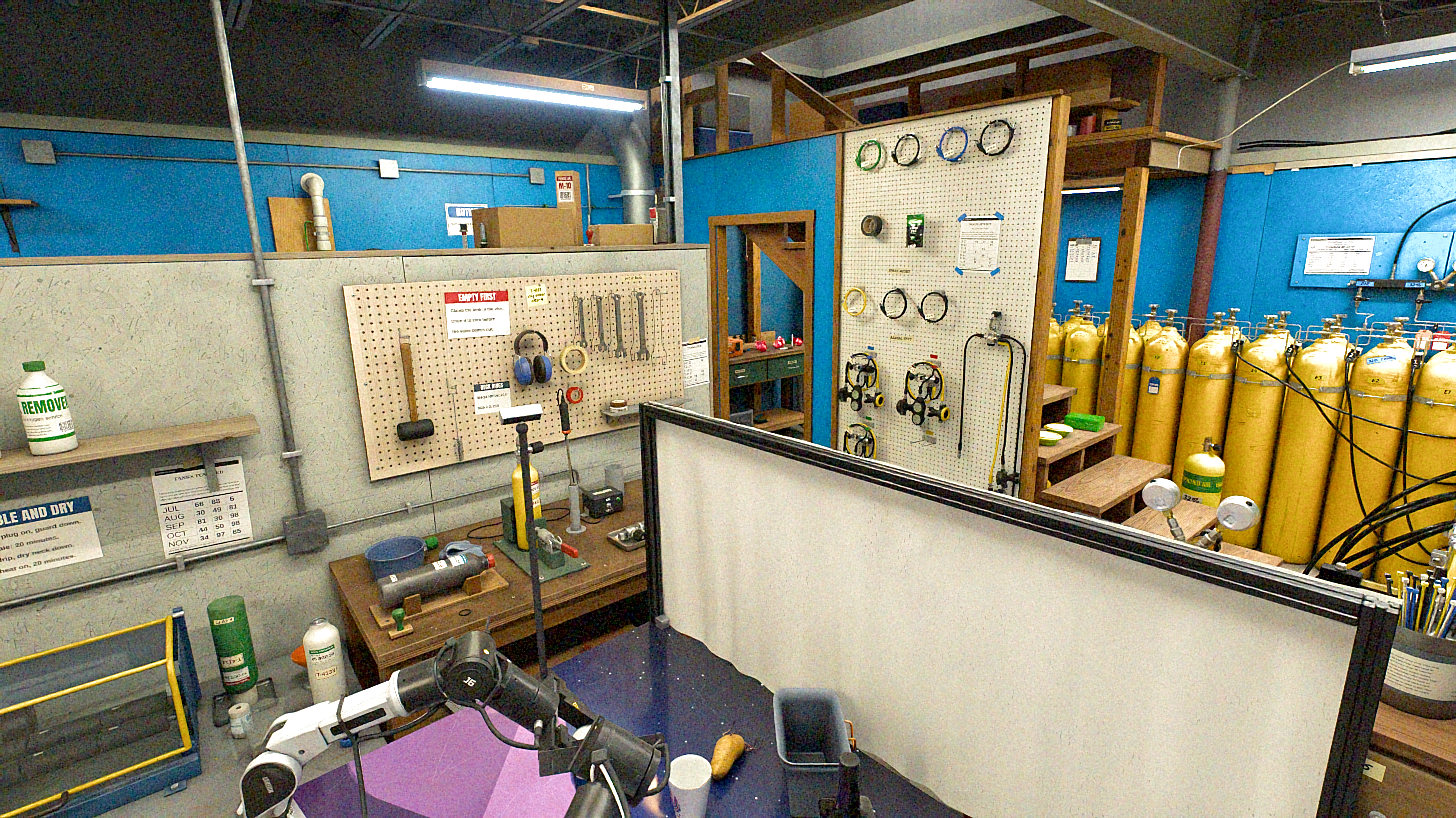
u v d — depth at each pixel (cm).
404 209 442.4
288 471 200.5
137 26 360.3
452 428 226.4
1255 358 378.3
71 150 341.6
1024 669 110.8
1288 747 85.7
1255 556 345.0
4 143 326.9
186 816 148.9
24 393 153.1
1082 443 361.1
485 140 483.9
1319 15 389.4
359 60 425.7
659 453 179.0
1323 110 394.9
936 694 125.9
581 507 251.4
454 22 333.0
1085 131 385.2
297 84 408.7
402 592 177.0
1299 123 404.4
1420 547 337.1
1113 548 94.0
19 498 165.3
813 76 651.4
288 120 409.8
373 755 142.5
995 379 340.9
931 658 125.5
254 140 388.2
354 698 86.9
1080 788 107.5
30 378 154.5
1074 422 386.7
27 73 339.1
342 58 419.6
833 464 130.7
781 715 133.9
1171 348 411.2
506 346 233.5
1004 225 324.8
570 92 358.5
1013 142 315.2
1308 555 379.0
